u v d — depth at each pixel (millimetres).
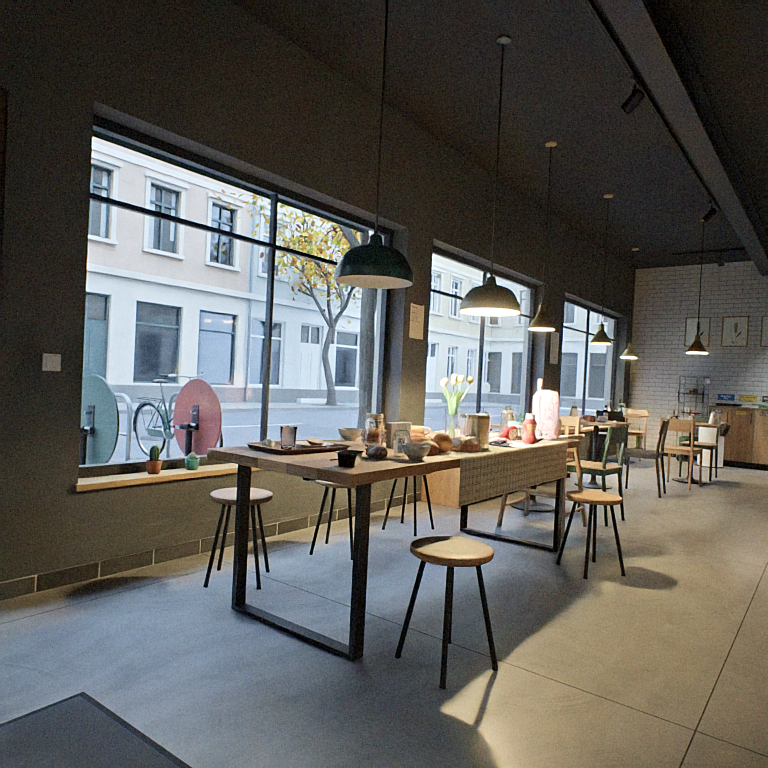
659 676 2289
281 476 4032
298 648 2376
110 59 2976
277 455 2526
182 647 2337
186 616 2633
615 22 3129
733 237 8205
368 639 2489
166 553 3359
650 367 10458
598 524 4830
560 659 2391
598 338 6637
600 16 3477
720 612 2997
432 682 2159
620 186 6382
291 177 3977
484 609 2275
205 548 3568
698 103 4453
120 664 2179
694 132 4395
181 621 2578
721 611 3012
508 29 3669
